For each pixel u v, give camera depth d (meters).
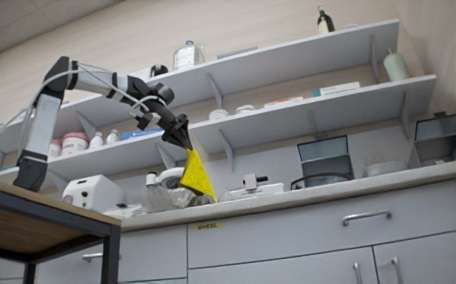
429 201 0.776
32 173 0.785
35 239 0.808
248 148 1.673
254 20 2.014
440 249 0.727
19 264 1.061
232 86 1.783
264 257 0.844
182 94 1.819
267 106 1.533
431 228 0.751
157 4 2.368
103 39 2.392
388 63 1.400
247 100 1.789
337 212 0.834
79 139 1.832
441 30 1.228
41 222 0.703
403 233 0.767
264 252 0.849
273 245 0.849
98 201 1.496
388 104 1.416
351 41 1.532
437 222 0.752
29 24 2.618
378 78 1.611
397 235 0.769
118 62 2.228
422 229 0.757
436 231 0.745
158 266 0.916
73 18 2.618
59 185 1.825
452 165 0.762
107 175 1.864
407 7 1.563
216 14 2.134
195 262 0.891
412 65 1.589
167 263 0.912
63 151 1.798
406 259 0.742
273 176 1.568
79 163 1.734
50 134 0.866
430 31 1.346
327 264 0.792
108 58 2.280
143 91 1.074
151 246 0.946
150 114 1.046
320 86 1.694
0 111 2.458
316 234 0.828
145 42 2.228
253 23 2.006
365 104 1.413
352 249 0.789
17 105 2.411
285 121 1.502
